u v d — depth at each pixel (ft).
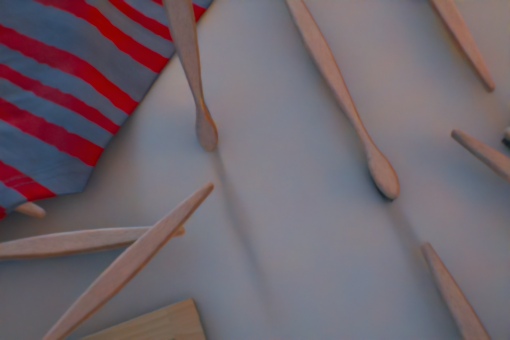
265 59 1.589
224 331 1.353
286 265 1.399
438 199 1.439
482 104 1.519
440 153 1.479
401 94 1.538
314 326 1.349
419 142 1.491
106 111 1.502
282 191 1.461
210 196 1.465
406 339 1.331
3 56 1.616
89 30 1.565
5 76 1.595
